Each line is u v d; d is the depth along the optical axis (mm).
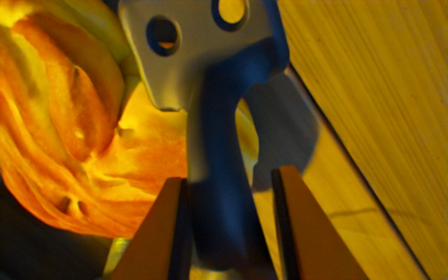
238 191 92
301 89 242
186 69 107
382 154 261
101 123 214
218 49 105
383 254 321
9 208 361
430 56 216
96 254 385
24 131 230
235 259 91
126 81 222
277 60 103
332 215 303
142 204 234
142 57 109
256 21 101
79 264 401
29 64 207
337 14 210
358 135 254
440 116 237
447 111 234
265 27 101
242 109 234
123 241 324
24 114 217
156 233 86
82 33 203
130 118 218
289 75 236
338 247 78
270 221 318
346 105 242
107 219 263
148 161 216
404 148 255
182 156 216
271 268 94
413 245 309
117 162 220
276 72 105
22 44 204
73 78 199
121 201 236
